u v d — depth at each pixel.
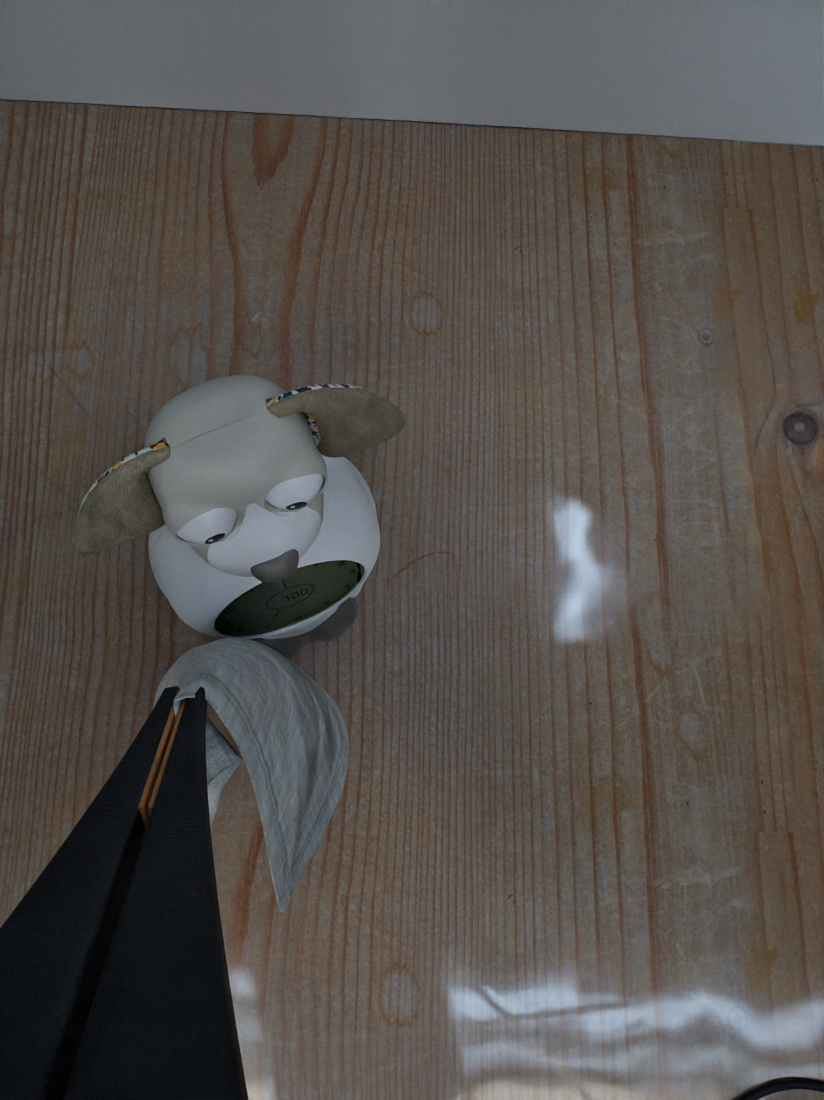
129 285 0.535
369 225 0.550
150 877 0.194
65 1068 0.165
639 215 0.557
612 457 0.516
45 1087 0.158
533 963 0.447
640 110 0.551
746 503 0.511
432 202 0.555
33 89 0.555
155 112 0.566
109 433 0.511
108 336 0.526
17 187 0.549
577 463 0.514
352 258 0.543
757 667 0.487
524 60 0.517
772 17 0.481
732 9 0.477
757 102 0.540
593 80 0.530
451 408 0.521
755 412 0.525
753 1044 0.440
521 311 0.538
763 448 0.520
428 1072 0.433
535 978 0.445
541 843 0.461
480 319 0.536
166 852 0.200
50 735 0.468
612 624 0.491
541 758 0.472
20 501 0.499
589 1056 0.437
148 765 0.224
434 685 0.480
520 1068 0.434
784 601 0.497
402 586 0.493
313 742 0.351
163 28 0.506
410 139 0.566
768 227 0.557
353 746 0.471
